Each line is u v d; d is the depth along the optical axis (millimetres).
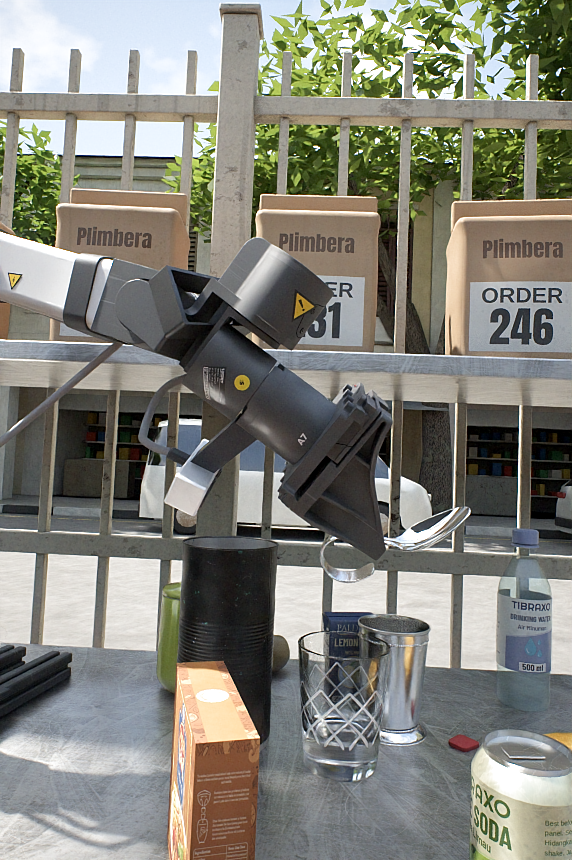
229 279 418
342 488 437
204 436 937
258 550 570
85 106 998
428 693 736
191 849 314
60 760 536
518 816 326
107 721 619
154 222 762
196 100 991
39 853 409
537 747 365
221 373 404
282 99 985
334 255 746
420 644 604
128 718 629
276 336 403
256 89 1012
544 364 665
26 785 493
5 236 484
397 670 599
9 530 963
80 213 761
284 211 754
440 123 987
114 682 728
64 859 404
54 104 1000
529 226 738
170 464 959
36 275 468
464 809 485
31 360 690
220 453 438
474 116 970
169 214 760
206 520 929
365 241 747
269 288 396
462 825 463
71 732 591
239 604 558
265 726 577
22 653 749
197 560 567
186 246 837
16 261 476
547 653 697
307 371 680
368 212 751
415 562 927
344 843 435
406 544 456
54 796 479
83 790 489
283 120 989
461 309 745
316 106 982
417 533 465
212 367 403
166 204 815
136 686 718
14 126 1007
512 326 733
